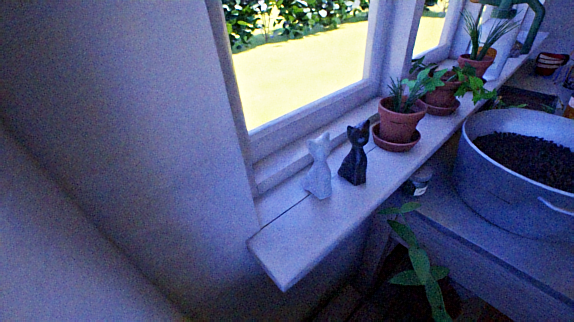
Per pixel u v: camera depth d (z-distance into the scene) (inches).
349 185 15.80
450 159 22.97
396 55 20.89
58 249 4.58
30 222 4.14
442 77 22.45
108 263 6.67
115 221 7.81
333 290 32.11
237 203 11.40
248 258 14.26
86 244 5.97
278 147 18.01
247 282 15.53
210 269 12.34
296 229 13.38
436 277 14.51
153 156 7.69
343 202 14.65
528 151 18.31
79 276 4.78
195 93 7.67
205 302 13.42
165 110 7.29
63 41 5.08
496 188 15.22
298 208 14.62
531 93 28.95
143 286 8.59
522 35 46.06
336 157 18.41
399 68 21.23
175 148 8.08
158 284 10.39
